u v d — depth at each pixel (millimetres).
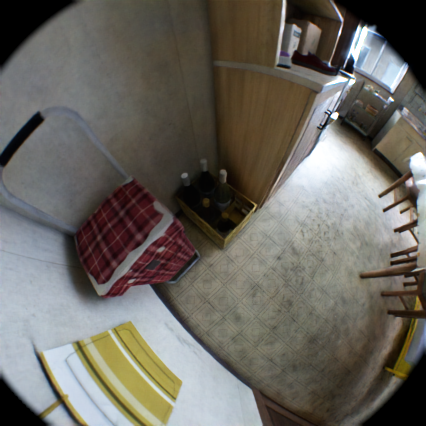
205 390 320
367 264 691
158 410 136
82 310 268
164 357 370
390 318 439
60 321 183
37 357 79
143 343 316
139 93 303
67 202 358
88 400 75
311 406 333
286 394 440
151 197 356
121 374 173
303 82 221
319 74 267
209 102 499
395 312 396
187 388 288
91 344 183
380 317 485
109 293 286
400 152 746
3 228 147
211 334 699
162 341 446
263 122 431
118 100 279
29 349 76
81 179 357
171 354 411
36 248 239
